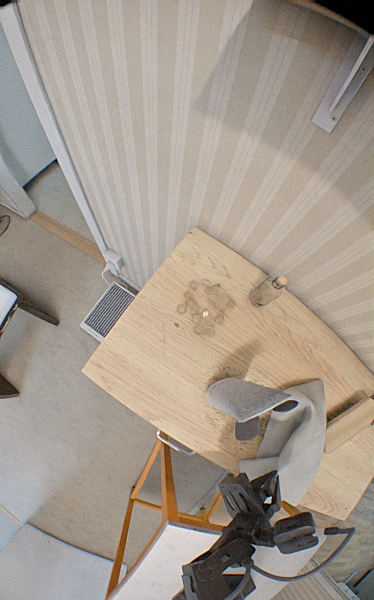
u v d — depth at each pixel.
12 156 0.933
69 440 1.045
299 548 0.121
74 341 1.134
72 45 0.085
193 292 0.393
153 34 0.069
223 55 0.081
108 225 0.668
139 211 0.489
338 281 0.279
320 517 0.944
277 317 0.389
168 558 0.273
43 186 1.329
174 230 0.481
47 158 1.203
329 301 0.333
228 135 0.190
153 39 0.077
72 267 1.205
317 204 0.200
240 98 0.130
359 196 0.144
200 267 0.402
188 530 0.288
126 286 1.163
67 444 1.040
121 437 1.057
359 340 0.340
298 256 0.306
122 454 1.041
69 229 1.247
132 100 0.189
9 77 0.375
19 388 1.083
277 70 0.073
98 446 1.045
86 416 1.071
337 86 0.051
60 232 1.243
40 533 0.879
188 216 0.403
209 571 0.132
